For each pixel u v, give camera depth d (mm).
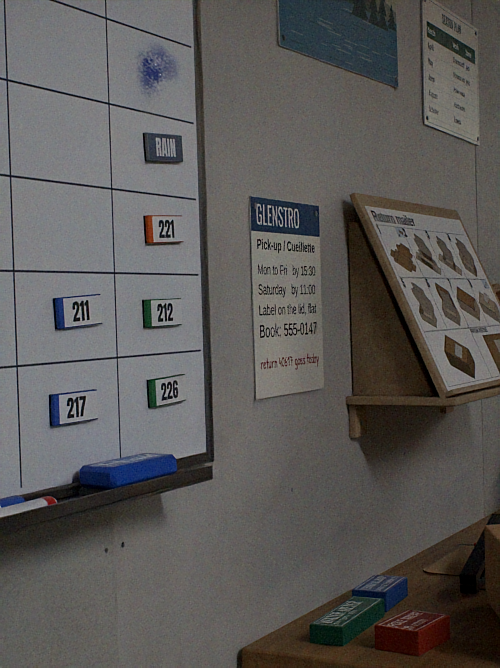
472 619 1535
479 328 1912
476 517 2252
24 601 1102
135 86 1252
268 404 1528
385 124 1887
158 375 1282
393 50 1911
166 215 1292
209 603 1392
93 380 1180
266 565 1517
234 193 1459
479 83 2306
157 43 1291
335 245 1715
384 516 1859
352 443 1756
